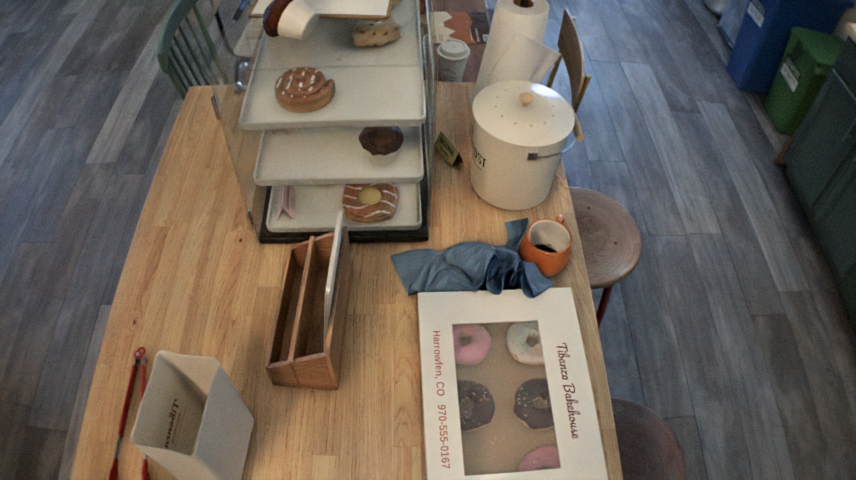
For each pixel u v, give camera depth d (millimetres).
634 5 3510
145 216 1153
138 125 2678
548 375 890
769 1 2554
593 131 2715
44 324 1991
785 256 2295
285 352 969
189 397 848
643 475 1129
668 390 1922
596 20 3350
